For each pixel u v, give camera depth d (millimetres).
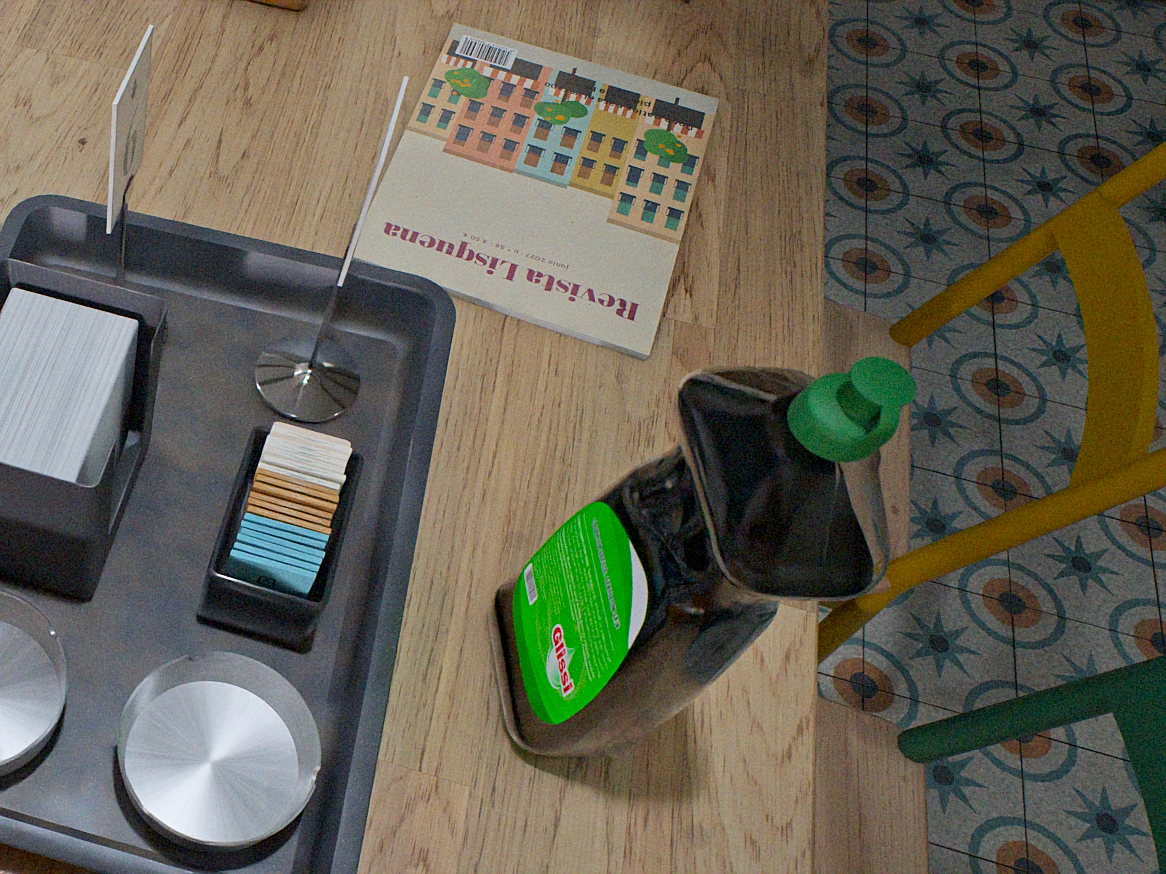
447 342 645
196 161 767
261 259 679
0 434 521
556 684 524
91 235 701
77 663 590
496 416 670
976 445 1575
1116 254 871
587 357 692
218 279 702
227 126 783
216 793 550
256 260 681
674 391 681
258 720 568
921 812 857
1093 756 1362
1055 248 940
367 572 612
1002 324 1678
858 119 1883
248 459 583
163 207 746
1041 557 1492
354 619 601
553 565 530
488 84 798
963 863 1299
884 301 1696
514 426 667
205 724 566
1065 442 1579
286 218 743
